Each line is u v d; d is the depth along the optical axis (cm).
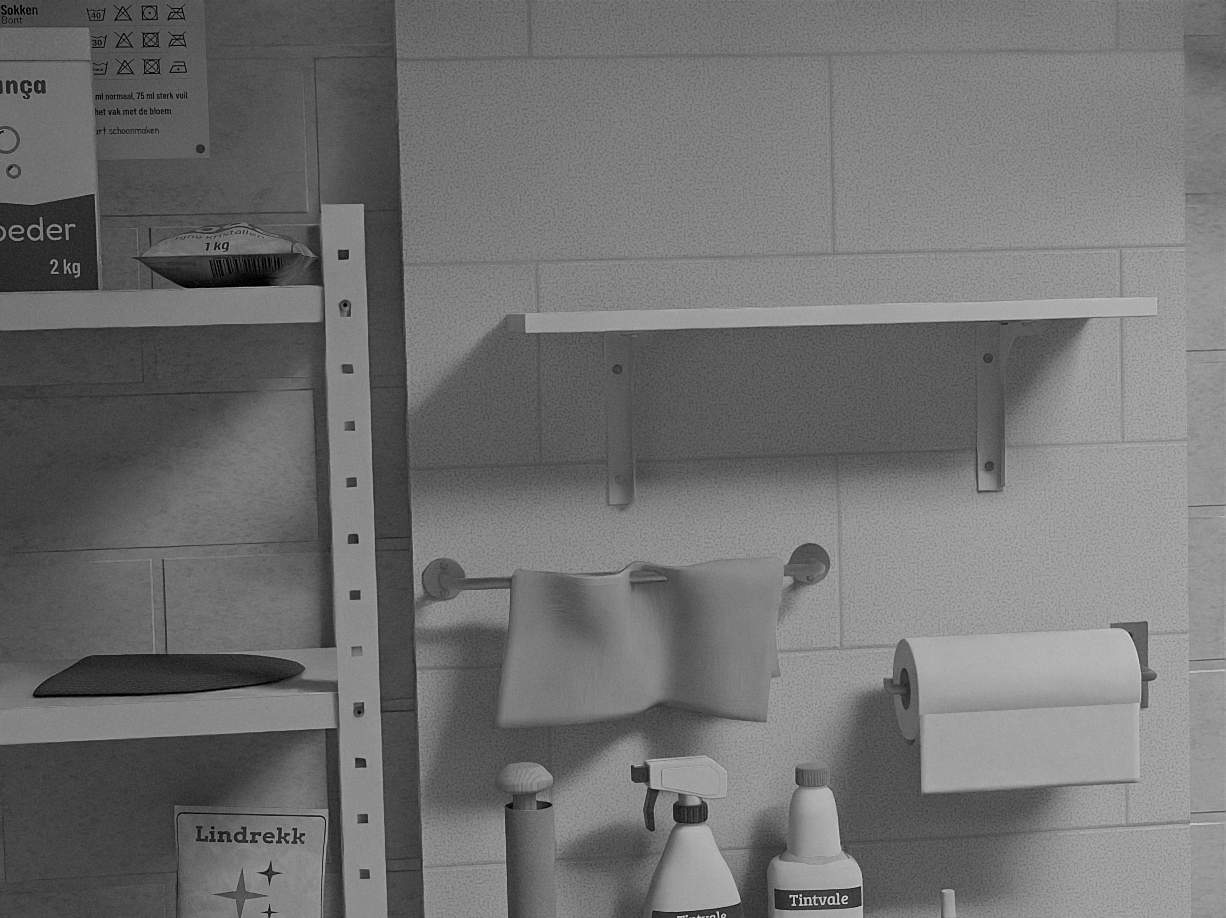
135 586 228.7
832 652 232.7
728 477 230.1
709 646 224.4
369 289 230.1
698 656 225.1
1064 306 215.0
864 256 230.5
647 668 224.6
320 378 230.1
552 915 213.8
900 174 230.5
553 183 225.8
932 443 232.7
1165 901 239.4
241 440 229.2
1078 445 234.9
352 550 202.1
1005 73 231.3
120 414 227.4
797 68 228.3
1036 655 224.0
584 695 220.8
